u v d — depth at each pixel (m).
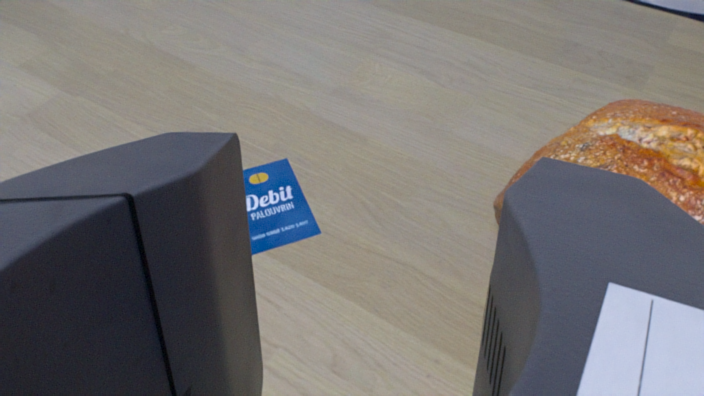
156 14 0.628
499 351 0.065
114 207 0.061
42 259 0.053
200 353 0.083
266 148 0.485
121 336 0.066
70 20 0.621
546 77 0.547
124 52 0.580
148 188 0.066
